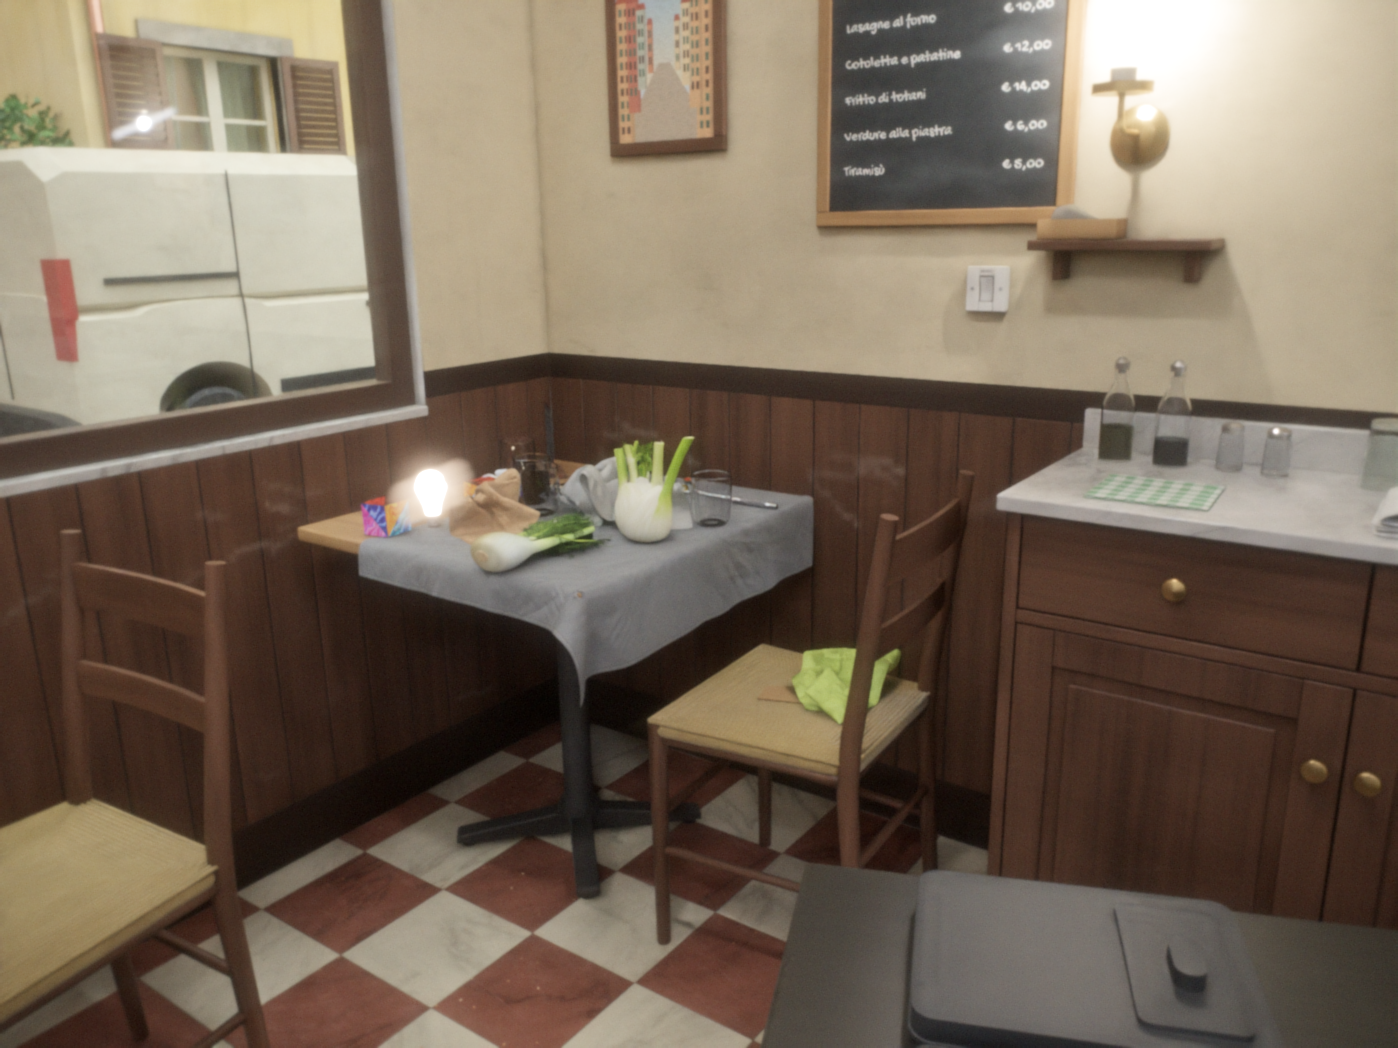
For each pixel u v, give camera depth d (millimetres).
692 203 2419
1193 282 1864
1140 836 1694
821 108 2170
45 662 1879
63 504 1866
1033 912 1033
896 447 2260
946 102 2028
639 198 2499
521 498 2204
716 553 2050
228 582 2139
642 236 2518
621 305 2600
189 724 1553
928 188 2085
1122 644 1641
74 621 1657
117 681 1631
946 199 2069
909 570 1736
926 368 2183
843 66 2130
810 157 2228
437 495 2133
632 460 1997
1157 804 1667
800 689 2034
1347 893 1532
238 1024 1593
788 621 2522
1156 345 1921
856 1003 958
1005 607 1736
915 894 1111
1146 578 1598
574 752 2370
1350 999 952
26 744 1873
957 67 2002
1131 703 1656
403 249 2413
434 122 2386
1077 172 1933
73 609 1654
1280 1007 944
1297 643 1498
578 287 2665
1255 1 1722
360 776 2472
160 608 1564
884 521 1634
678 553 1963
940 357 2160
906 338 2193
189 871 1516
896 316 2195
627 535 2015
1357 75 1666
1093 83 1886
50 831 1625
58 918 1420
